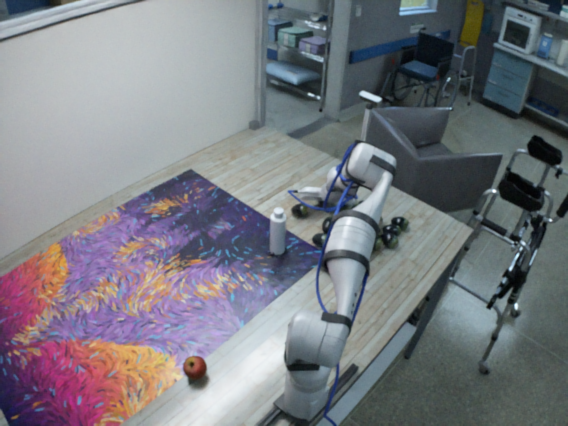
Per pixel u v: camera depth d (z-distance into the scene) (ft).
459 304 7.795
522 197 4.550
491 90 15.237
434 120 9.163
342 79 12.486
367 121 5.044
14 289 3.734
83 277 3.965
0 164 3.579
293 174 5.568
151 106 4.875
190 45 4.842
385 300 3.988
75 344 3.346
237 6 5.057
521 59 13.597
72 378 3.080
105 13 3.711
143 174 5.314
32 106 3.596
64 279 3.918
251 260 4.311
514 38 14.293
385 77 14.496
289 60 15.832
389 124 8.332
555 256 8.992
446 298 7.908
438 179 7.704
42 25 3.134
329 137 12.606
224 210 4.911
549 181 11.722
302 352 2.316
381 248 4.553
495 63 14.499
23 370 3.047
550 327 7.322
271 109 13.952
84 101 4.090
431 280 4.214
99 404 2.938
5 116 3.391
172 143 5.457
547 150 5.501
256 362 3.400
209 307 3.813
